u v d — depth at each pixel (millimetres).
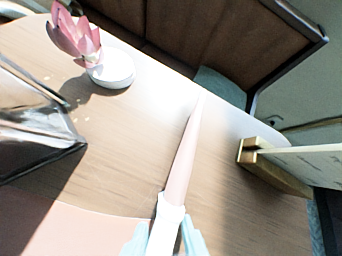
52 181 102
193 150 117
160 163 137
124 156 128
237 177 163
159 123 155
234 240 132
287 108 782
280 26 378
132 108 151
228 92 480
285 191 167
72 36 108
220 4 381
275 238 149
